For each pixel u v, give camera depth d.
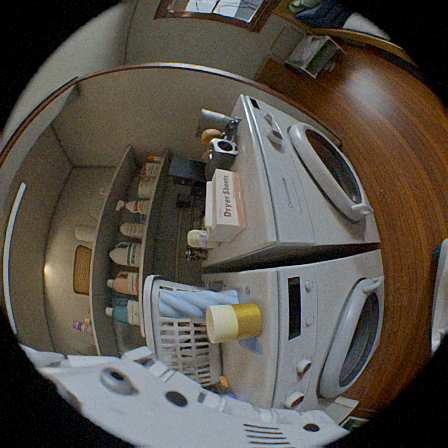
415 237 0.304
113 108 0.534
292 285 0.230
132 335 0.659
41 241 0.453
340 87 0.670
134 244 0.755
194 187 0.702
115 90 0.420
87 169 0.930
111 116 0.585
